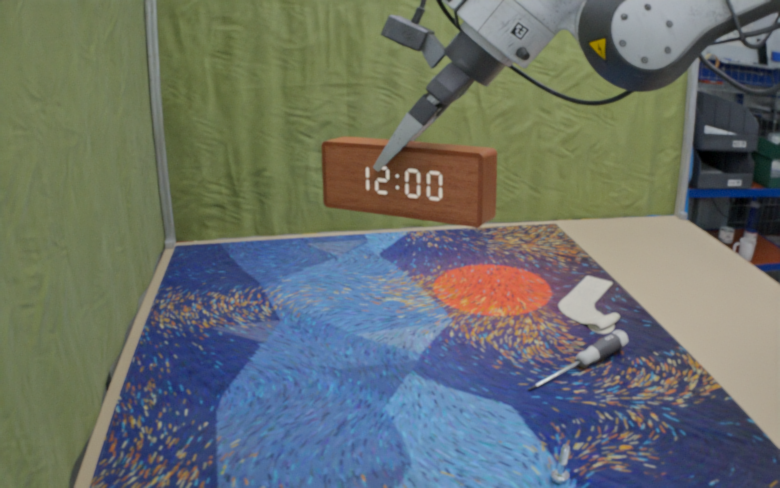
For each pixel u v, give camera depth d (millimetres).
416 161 639
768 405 833
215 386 932
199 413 868
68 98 809
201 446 800
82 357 816
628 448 778
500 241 1457
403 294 1215
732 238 2832
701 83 7042
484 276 1284
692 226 1552
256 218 1492
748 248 2731
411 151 639
